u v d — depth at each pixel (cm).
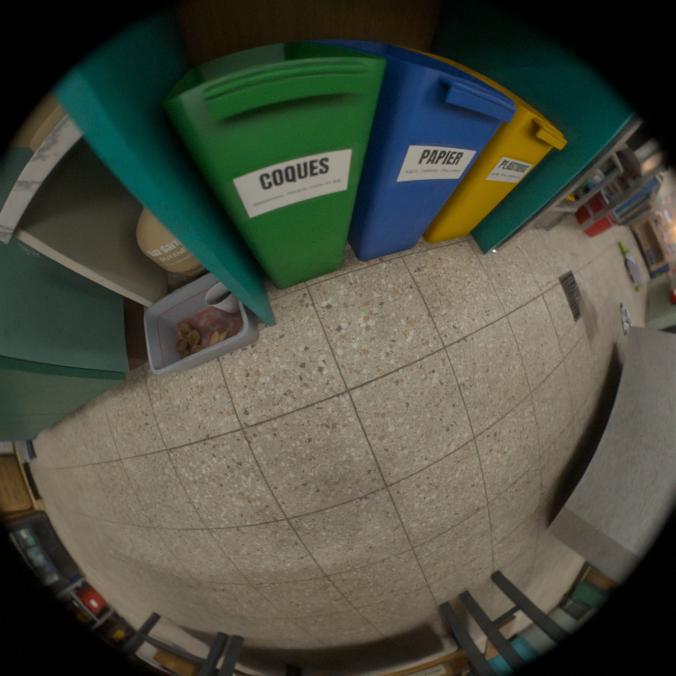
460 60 14.6
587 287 55.8
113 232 26.6
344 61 7.0
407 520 40.5
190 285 37.4
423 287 50.4
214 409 44.1
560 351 49.3
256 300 33.3
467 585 33.6
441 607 30.0
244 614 29.5
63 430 37.4
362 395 45.8
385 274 50.6
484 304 50.5
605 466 23.3
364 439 44.2
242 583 34.0
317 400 45.3
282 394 45.3
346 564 37.6
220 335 44.6
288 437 43.8
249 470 42.0
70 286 20.2
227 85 6.0
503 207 38.1
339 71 7.2
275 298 49.0
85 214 17.3
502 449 43.8
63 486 30.4
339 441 44.0
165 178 9.7
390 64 8.5
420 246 52.5
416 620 29.8
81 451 37.2
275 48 13.0
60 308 17.5
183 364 38.2
